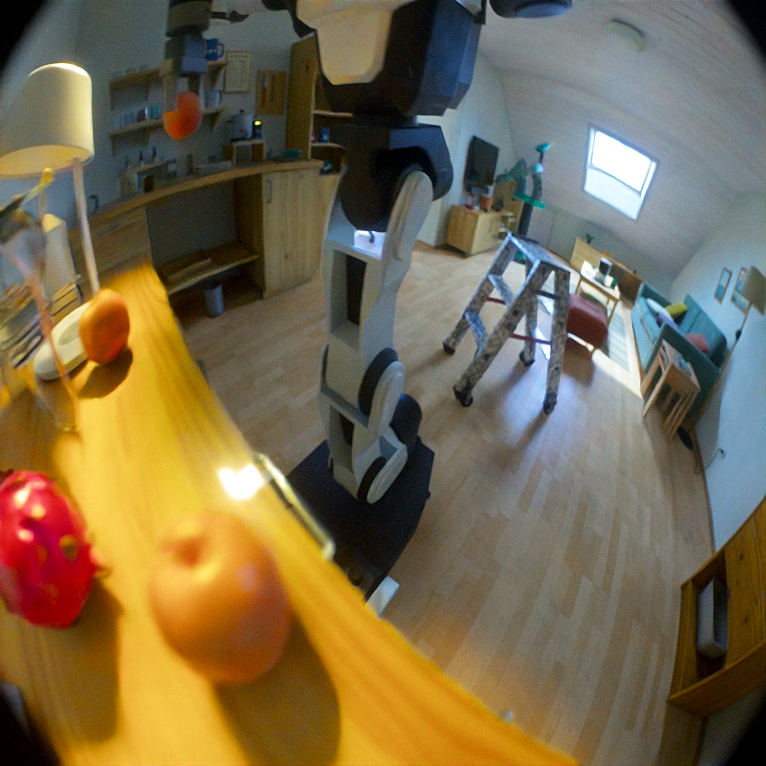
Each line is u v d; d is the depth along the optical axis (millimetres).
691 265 2672
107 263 1022
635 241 3707
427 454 1156
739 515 739
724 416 1275
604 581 934
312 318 2061
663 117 1400
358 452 718
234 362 1629
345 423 788
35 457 139
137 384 247
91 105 700
